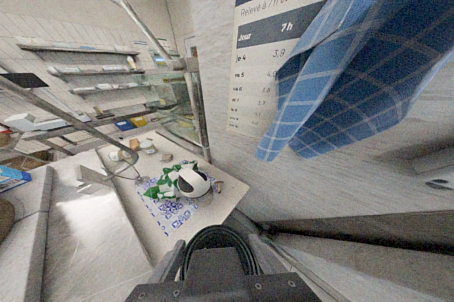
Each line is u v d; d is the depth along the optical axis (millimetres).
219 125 333
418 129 119
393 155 144
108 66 1889
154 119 3063
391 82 102
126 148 379
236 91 221
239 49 170
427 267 177
